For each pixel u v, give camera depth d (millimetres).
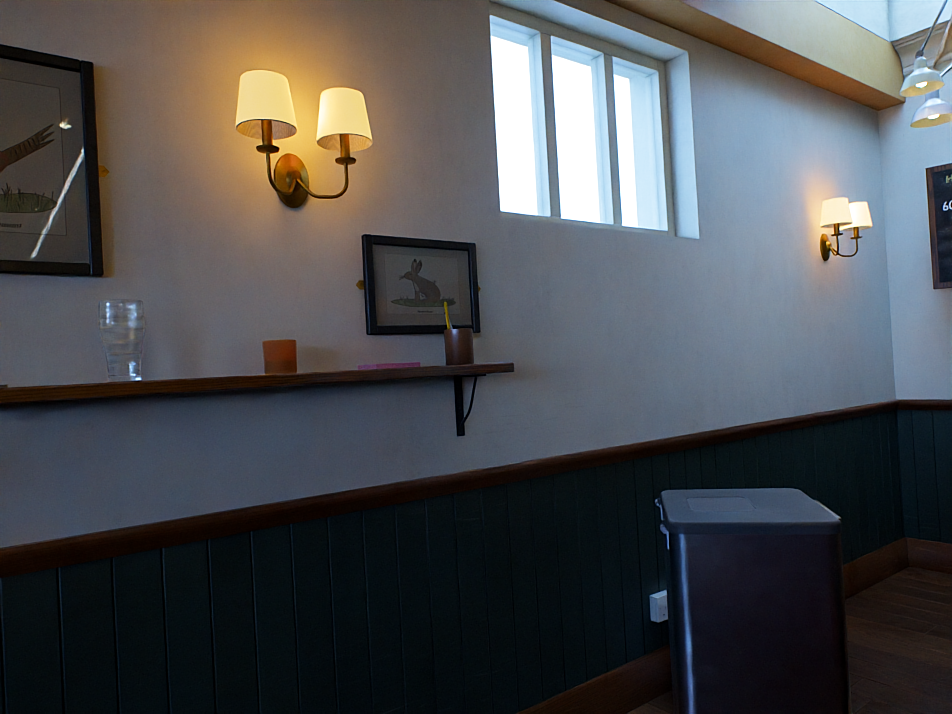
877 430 3485
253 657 1561
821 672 1233
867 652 2613
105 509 1396
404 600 1802
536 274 2133
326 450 1689
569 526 2170
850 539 3269
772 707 1251
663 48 2622
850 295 3375
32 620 1314
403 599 1800
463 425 1932
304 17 1706
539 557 2089
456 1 1993
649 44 2582
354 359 1746
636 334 2404
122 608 1406
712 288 2687
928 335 3497
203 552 1506
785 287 3014
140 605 1427
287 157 1652
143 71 1476
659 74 2724
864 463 3387
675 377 2524
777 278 2977
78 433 1373
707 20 2557
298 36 1694
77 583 1361
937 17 2306
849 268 3382
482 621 1950
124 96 1452
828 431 3185
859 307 3427
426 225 1896
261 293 1609
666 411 2484
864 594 3226
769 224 2958
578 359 2227
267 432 1603
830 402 3208
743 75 2888
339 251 1735
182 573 1478
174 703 1457
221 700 1515
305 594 1641
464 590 1918
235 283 1574
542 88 2343
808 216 3163
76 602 1358
